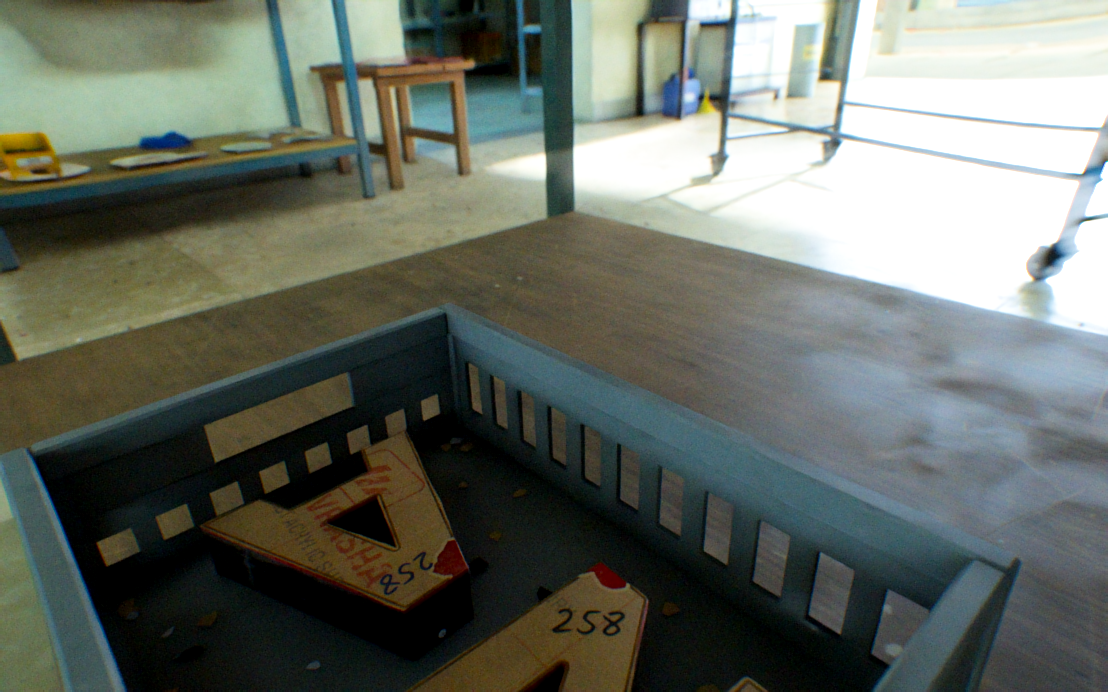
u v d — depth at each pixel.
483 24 7.105
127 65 2.235
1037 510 0.470
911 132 2.971
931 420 0.573
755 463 0.343
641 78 3.735
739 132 3.179
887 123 3.213
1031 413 0.577
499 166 2.715
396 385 0.526
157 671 0.376
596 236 1.092
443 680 0.317
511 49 6.998
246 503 0.472
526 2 7.015
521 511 0.481
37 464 0.375
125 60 2.227
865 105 2.317
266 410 0.635
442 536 0.404
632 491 0.504
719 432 0.359
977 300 1.312
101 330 1.359
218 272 1.653
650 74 3.835
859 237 1.691
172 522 0.496
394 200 2.260
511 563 0.436
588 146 3.038
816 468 0.329
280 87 2.561
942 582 0.295
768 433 0.565
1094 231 1.646
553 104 1.149
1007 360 0.662
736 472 0.355
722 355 0.696
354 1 2.640
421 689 0.313
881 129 3.073
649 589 0.412
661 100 3.948
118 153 2.130
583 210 2.050
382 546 0.399
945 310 0.773
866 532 0.308
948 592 0.258
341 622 0.392
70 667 0.246
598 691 0.308
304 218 2.088
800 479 0.326
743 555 0.380
